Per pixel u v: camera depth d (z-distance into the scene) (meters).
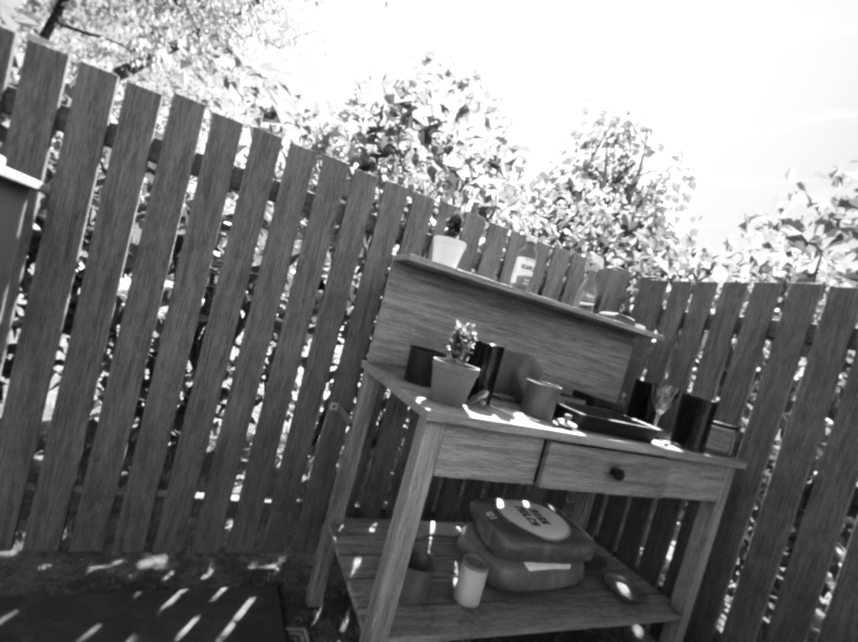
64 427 1.293
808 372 1.434
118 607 1.204
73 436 1.305
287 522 1.604
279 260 1.455
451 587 1.251
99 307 1.282
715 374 1.697
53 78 1.166
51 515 1.313
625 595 1.450
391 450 1.724
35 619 1.103
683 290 1.895
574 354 1.755
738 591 1.476
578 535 1.396
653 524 1.789
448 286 1.491
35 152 1.174
